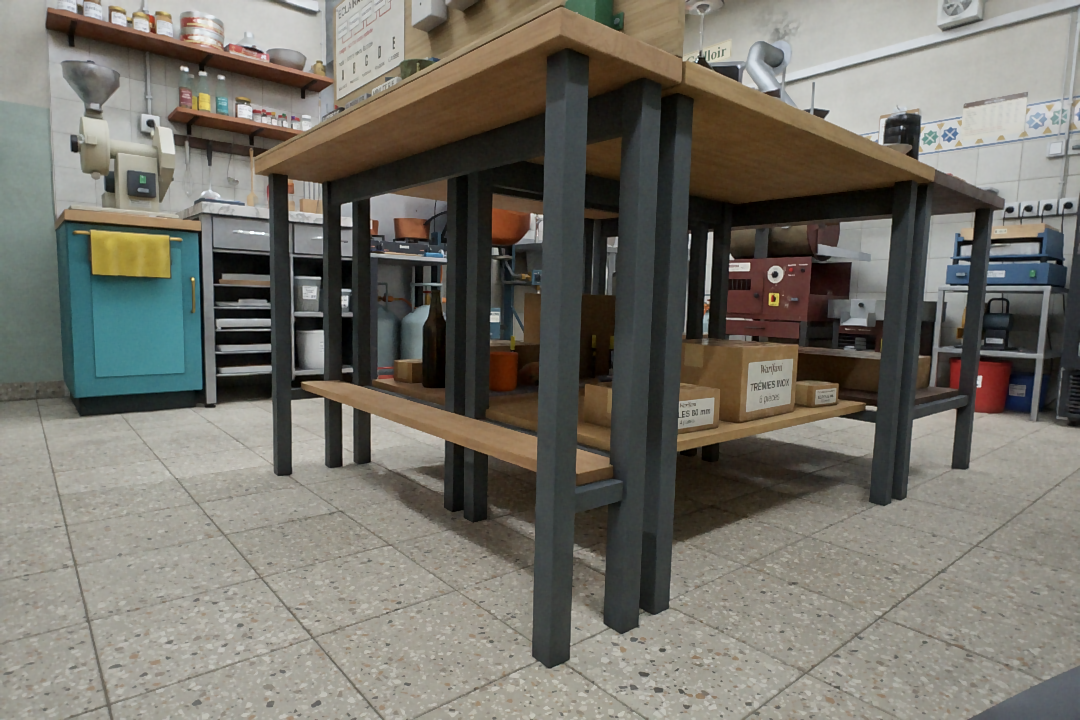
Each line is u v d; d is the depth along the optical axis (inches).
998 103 135.75
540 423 33.72
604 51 31.41
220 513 56.75
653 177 35.84
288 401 68.50
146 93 118.16
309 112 137.73
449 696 31.60
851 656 36.18
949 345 144.95
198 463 72.95
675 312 38.73
